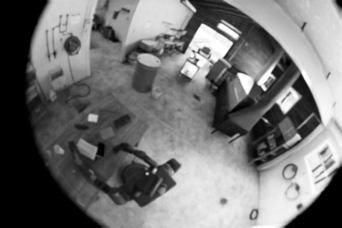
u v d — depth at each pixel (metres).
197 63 3.758
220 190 1.346
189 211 0.806
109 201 0.406
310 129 1.302
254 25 4.236
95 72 1.966
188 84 4.023
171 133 2.079
